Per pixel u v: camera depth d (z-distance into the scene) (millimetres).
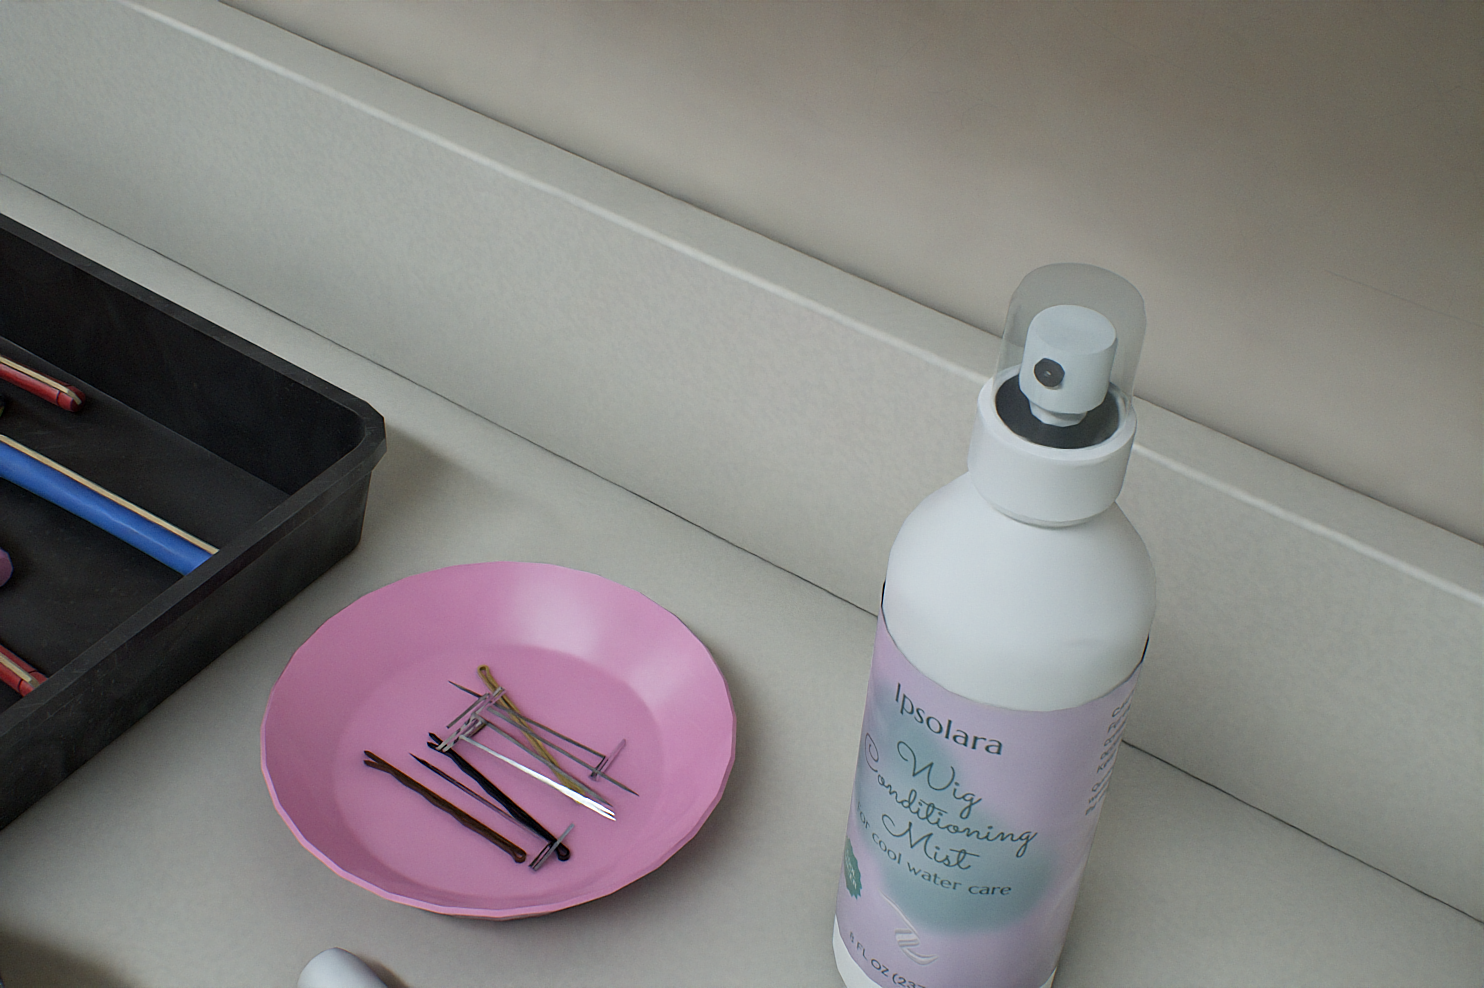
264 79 566
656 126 518
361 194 569
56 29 610
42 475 547
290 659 489
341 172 569
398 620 510
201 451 572
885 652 387
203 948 452
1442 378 428
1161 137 435
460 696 504
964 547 366
